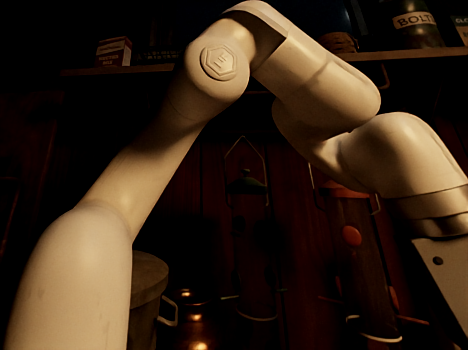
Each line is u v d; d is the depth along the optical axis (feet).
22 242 1.954
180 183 2.271
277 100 1.076
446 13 2.497
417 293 1.721
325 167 1.024
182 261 2.026
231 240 2.027
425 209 0.773
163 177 1.021
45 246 0.523
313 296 1.810
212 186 2.215
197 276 1.969
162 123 1.065
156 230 2.149
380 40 1.749
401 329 1.675
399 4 1.679
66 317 0.459
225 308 1.860
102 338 0.476
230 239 2.031
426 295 0.800
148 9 2.801
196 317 1.348
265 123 2.216
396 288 1.749
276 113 1.060
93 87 2.015
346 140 1.031
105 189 0.935
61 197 2.408
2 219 2.054
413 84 1.807
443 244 0.753
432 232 0.764
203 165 2.301
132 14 2.809
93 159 2.506
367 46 2.012
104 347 0.476
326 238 1.934
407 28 1.606
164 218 2.177
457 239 0.748
